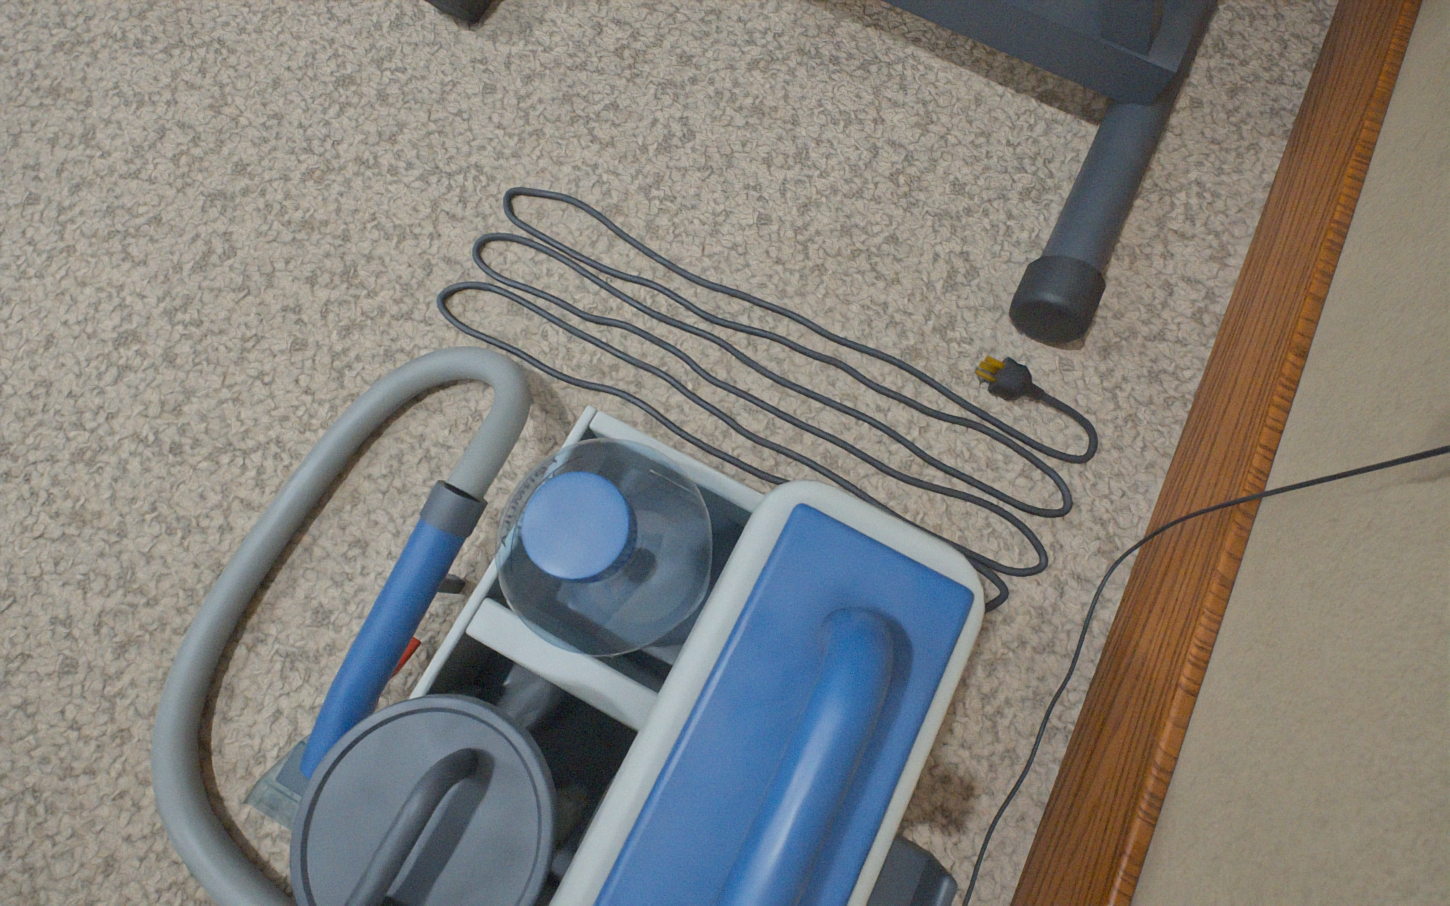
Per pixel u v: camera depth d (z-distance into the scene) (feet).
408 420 1.860
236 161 2.060
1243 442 1.580
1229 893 1.104
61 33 2.169
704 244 2.012
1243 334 1.813
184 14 2.196
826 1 2.248
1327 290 1.621
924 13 2.003
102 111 2.098
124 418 1.850
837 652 0.768
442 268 1.979
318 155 2.069
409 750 0.981
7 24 2.175
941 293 1.982
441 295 1.933
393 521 1.789
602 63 2.171
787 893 0.680
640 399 1.867
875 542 0.992
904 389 1.905
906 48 2.204
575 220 2.026
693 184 2.063
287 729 1.657
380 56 2.165
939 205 2.057
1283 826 1.071
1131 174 1.876
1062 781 1.613
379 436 1.848
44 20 2.181
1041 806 1.638
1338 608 1.169
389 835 0.849
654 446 1.419
